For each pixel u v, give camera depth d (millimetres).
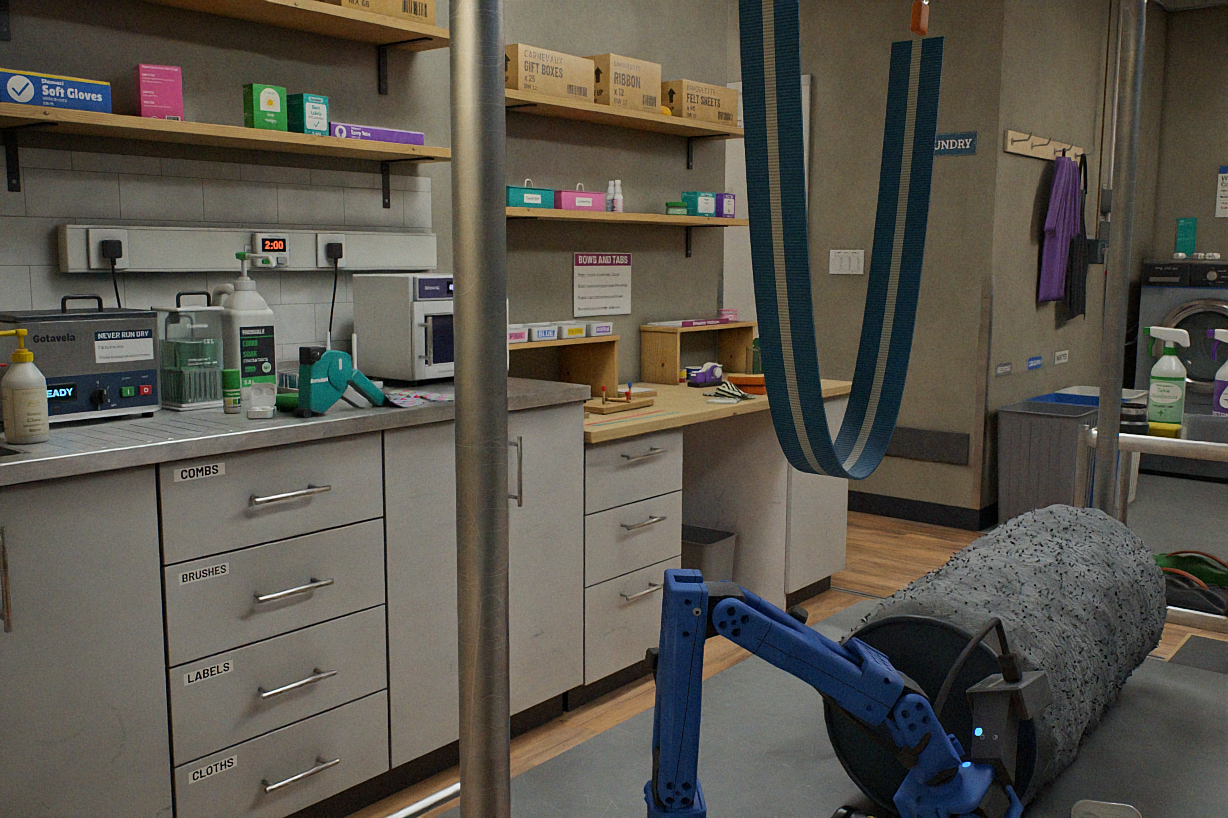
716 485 3923
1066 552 1086
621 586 3051
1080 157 5611
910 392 5161
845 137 5239
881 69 5093
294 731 2238
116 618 1927
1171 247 6823
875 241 923
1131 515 5348
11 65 2257
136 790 1984
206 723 2081
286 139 2514
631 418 3079
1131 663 1082
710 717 1141
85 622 1885
